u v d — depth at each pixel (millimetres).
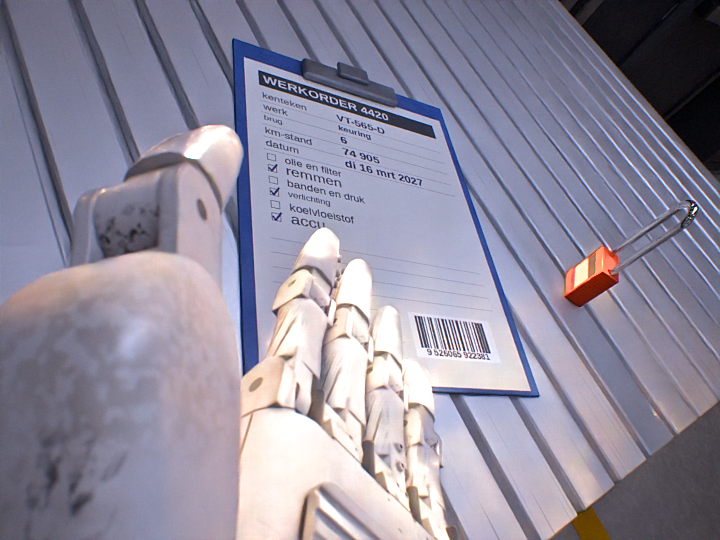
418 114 533
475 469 330
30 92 337
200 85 411
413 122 519
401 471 136
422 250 418
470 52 689
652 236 634
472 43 709
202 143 77
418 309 380
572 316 468
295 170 401
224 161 80
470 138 569
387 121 499
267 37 491
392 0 667
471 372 369
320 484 83
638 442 421
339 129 457
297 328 132
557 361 424
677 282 598
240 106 414
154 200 62
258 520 80
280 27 511
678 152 852
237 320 311
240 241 340
